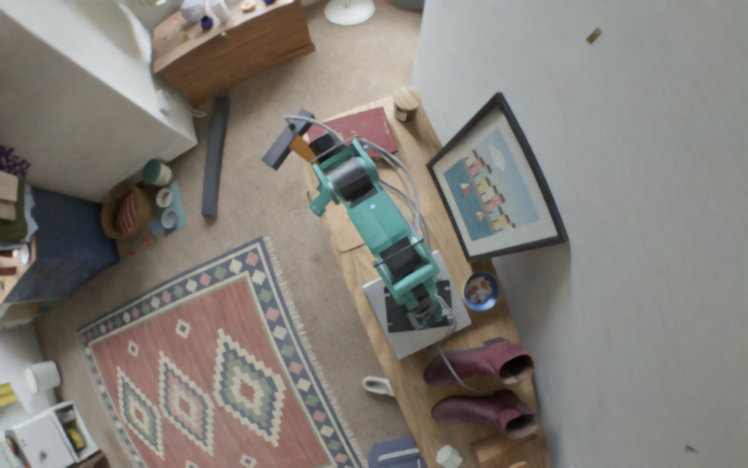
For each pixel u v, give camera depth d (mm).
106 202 1487
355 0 1654
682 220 224
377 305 829
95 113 908
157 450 1571
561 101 356
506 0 333
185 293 1616
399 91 773
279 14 1252
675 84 165
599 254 410
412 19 1689
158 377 1595
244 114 1661
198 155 1651
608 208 354
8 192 540
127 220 1560
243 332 1610
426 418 835
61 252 1093
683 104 167
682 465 228
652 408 323
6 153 427
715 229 177
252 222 1637
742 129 107
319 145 497
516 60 403
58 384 1542
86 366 1595
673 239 246
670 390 279
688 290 235
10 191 552
